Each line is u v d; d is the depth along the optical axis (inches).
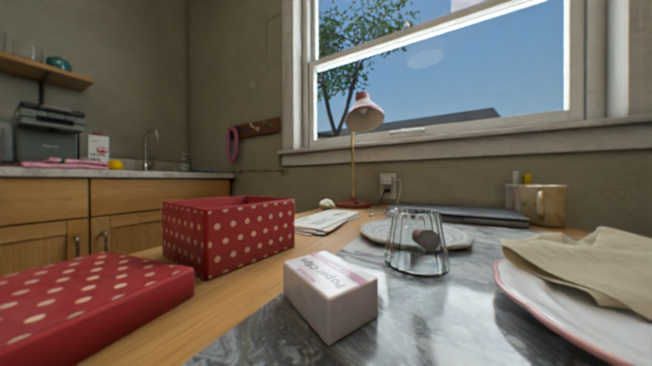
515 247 8.53
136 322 5.79
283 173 46.41
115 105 51.55
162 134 60.37
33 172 27.56
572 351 4.93
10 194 26.47
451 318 6.12
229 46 56.11
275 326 5.80
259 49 50.33
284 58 45.65
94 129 48.40
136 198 37.56
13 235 26.66
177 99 63.86
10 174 26.08
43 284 6.28
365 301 5.82
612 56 23.98
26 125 33.80
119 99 52.20
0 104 37.98
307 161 42.69
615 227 22.71
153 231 40.03
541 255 8.24
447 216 20.77
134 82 54.79
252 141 51.76
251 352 4.93
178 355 4.97
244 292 7.75
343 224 19.61
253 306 6.89
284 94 45.71
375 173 36.11
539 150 25.31
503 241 13.59
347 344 5.16
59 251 30.07
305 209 43.69
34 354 4.16
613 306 6.00
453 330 5.63
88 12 47.57
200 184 47.71
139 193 37.94
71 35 45.36
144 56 56.67
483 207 24.24
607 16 24.68
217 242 8.90
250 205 10.28
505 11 31.28
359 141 41.03
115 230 35.30
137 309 5.81
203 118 62.53
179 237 10.03
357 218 22.66
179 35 64.36
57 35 43.69
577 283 6.66
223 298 7.36
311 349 5.01
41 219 28.55
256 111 50.98
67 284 6.27
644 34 21.39
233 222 9.52
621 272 7.01
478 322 5.94
